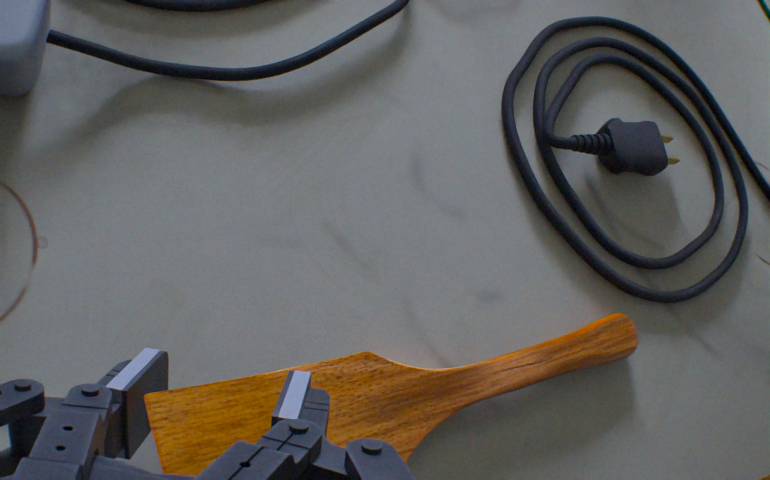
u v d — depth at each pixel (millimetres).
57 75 232
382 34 288
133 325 210
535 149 291
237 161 244
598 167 300
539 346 243
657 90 334
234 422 187
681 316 285
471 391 229
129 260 217
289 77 264
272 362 221
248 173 243
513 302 259
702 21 383
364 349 233
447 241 260
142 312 212
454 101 286
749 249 318
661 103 334
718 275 295
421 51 291
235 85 255
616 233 289
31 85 219
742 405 280
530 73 308
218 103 250
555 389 251
